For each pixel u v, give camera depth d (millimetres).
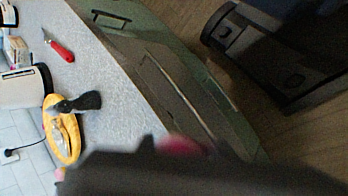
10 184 701
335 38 472
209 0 746
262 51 560
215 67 856
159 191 53
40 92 560
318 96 497
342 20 463
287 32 518
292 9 264
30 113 884
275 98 582
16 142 790
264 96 721
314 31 487
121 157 71
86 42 367
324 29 478
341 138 596
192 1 802
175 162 62
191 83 555
